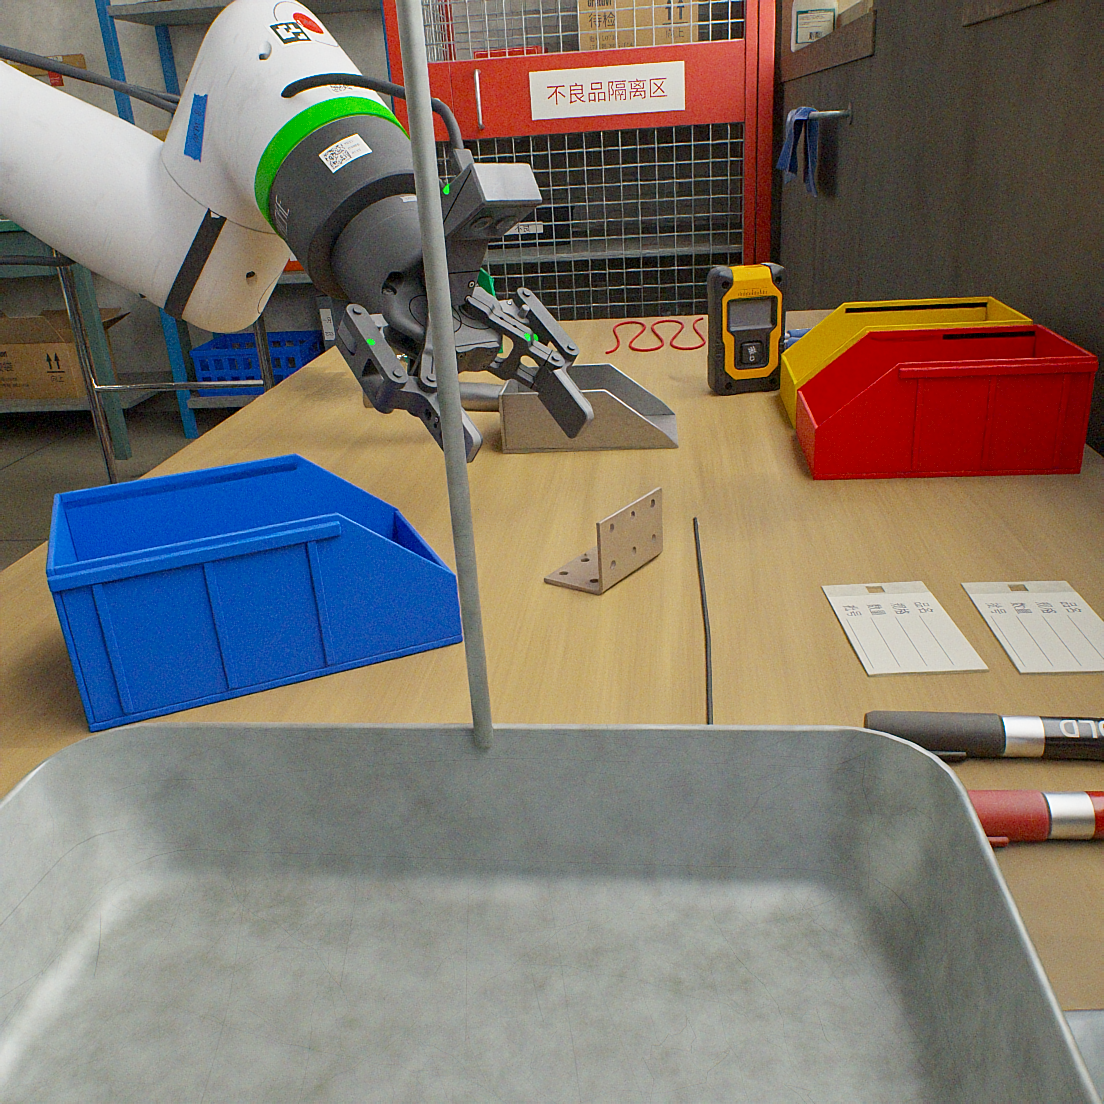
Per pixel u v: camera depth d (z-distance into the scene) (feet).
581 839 1.037
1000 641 1.481
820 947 0.955
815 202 7.139
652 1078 0.836
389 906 1.042
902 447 2.132
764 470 2.262
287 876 1.077
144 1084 0.861
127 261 2.286
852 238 5.680
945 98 3.702
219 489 1.695
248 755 1.063
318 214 1.921
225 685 1.458
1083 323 2.482
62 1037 0.912
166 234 2.253
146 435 12.485
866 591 1.660
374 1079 0.852
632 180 11.858
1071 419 2.073
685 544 1.899
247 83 2.011
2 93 2.164
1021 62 2.892
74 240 2.265
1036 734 1.200
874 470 2.157
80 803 1.041
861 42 5.213
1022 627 1.513
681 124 9.201
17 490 10.730
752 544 1.880
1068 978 0.917
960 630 1.528
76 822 1.035
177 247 2.262
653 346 3.563
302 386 3.316
